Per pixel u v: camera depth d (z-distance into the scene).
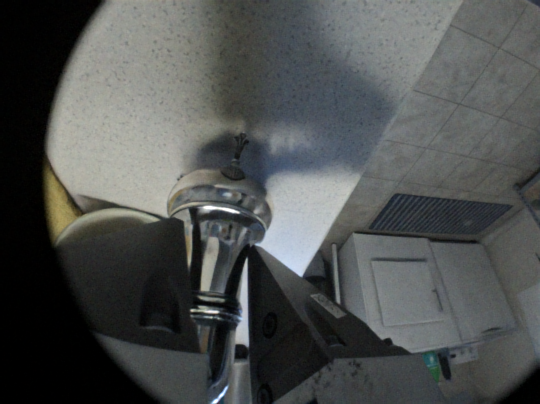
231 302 0.085
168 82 0.093
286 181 0.145
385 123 0.119
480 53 0.997
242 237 0.103
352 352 0.064
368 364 0.060
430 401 0.061
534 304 1.808
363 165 0.140
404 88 0.106
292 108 0.109
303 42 0.088
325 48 0.090
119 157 0.119
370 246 1.996
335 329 0.072
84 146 0.111
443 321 1.732
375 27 0.086
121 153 0.117
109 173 0.127
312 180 0.146
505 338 1.991
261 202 0.109
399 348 0.079
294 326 0.069
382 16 0.083
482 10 0.862
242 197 0.103
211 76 0.094
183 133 0.113
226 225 0.099
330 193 0.158
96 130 0.105
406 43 0.091
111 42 0.078
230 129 0.114
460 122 1.282
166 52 0.085
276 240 0.198
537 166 1.635
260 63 0.092
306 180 0.146
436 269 2.034
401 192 1.711
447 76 1.074
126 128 0.107
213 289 0.084
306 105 0.108
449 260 2.160
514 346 1.882
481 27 0.912
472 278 2.096
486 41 0.957
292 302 0.076
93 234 0.147
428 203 1.842
